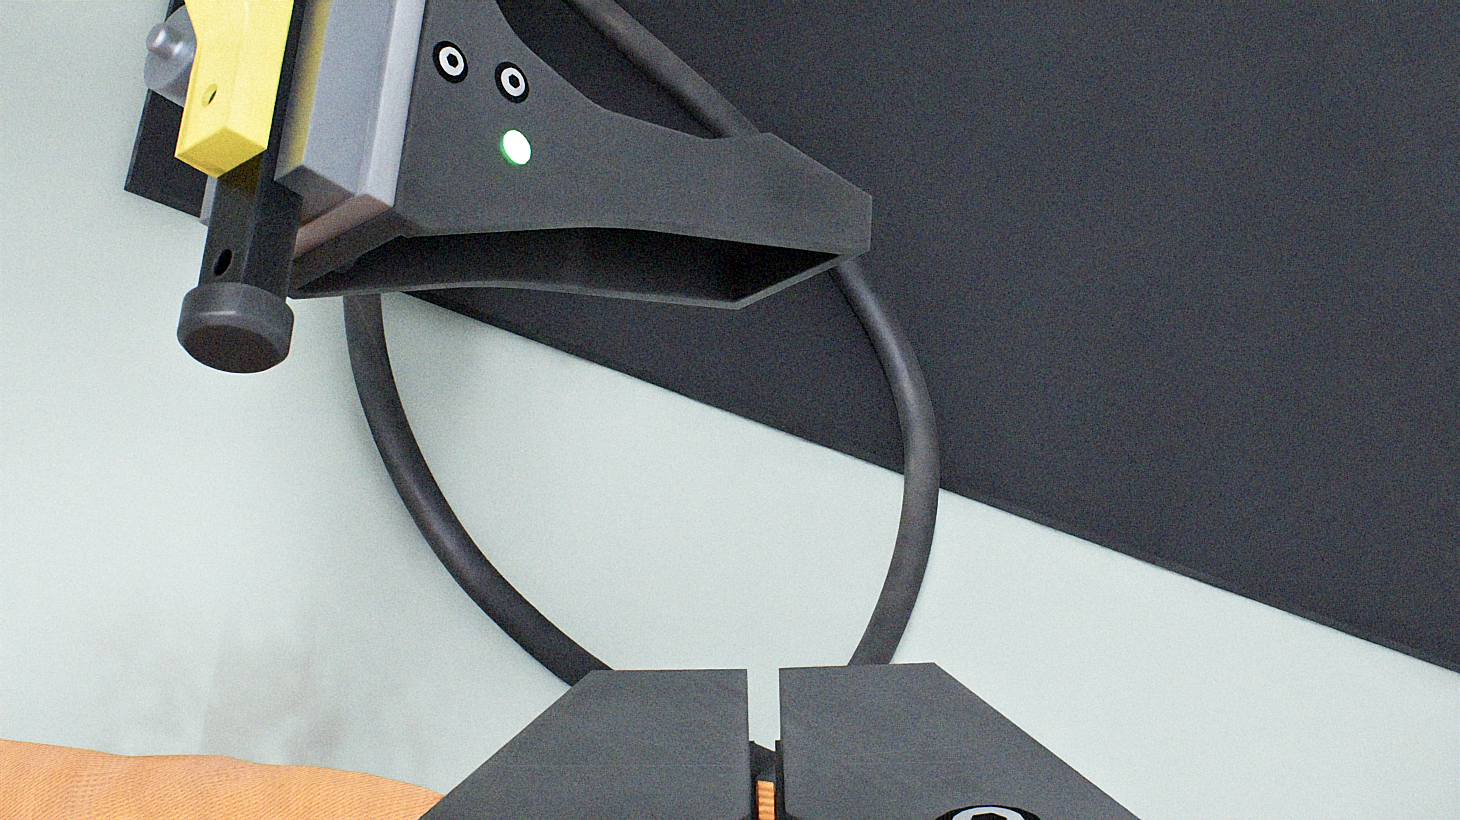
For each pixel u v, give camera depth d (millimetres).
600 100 571
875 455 571
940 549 576
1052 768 163
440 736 506
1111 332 614
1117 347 613
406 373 531
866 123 602
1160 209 635
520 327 542
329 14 374
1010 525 587
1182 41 658
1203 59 659
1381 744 614
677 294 435
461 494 527
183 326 357
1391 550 630
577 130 396
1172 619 598
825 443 569
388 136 372
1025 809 158
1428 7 706
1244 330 633
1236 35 668
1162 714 588
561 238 422
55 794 241
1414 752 618
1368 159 674
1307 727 605
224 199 369
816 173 429
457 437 531
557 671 518
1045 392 599
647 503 546
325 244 376
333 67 372
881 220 594
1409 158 681
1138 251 627
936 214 602
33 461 487
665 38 584
